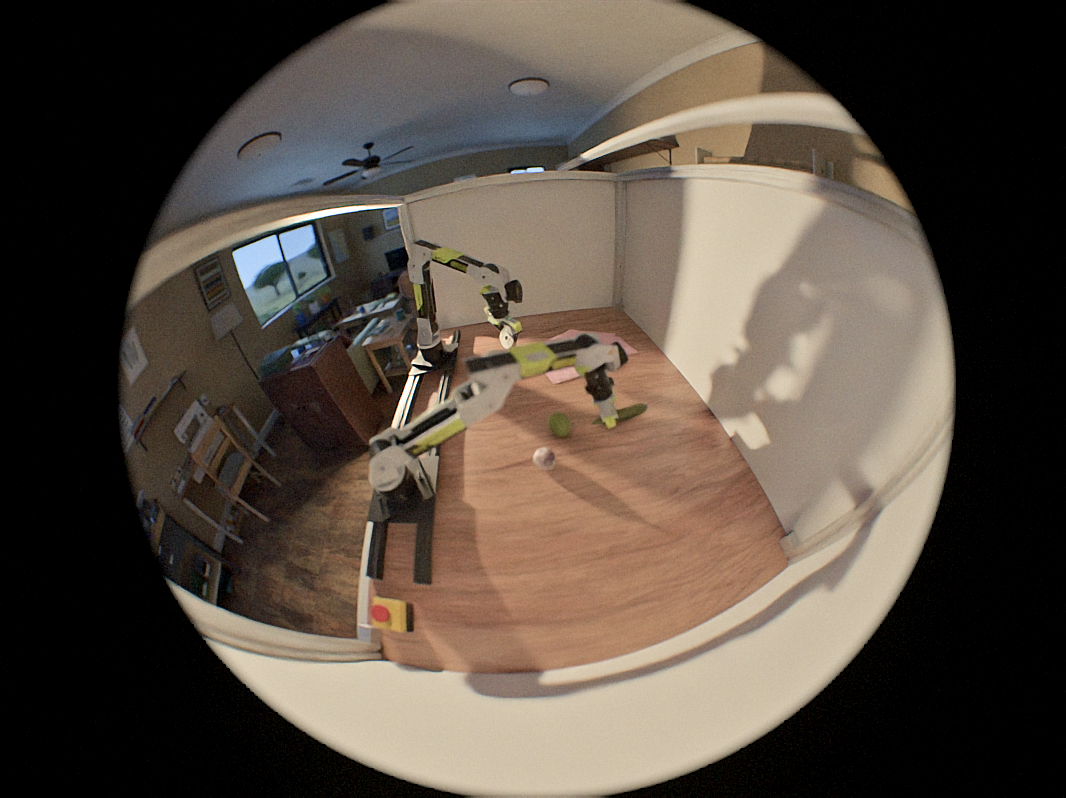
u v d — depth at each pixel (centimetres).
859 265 13.7
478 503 55.0
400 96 84.0
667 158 120.9
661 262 80.9
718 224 47.2
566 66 77.2
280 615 55.0
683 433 64.5
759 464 48.2
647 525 47.0
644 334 106.4
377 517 47.9
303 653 9.9
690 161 101.6
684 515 46.9
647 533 45.6
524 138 281.9
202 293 79.7
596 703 11.0
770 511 40.9
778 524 37.5
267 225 19.2
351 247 374.0
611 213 97.3
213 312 101.7
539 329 115.5
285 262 215.1
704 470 54.6
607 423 58.8
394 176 306.7
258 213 16.0
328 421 145.7
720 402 64.4
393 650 26.2
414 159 280.7
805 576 16.8
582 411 75.0
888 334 11.0
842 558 10.9
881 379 13.7
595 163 210.2
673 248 71.1
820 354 28.2
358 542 112.2
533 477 59.7
